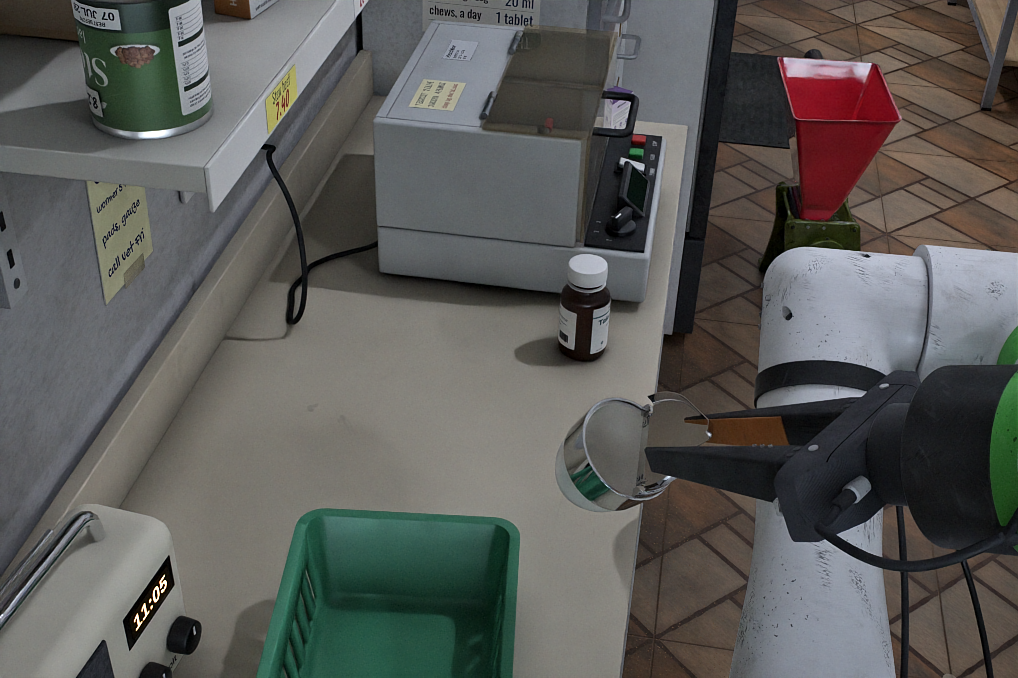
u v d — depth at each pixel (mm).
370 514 1032
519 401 1295
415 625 1043
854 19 4635
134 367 1220
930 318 967
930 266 984
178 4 715
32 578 826
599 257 1319
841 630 884
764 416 804
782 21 4601
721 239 3326
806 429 783
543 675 1008
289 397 1291
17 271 953
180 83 739
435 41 1535
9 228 934
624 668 2154
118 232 1145
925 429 650
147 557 902
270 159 1271
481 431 1254
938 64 4313
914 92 4120
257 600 1065
